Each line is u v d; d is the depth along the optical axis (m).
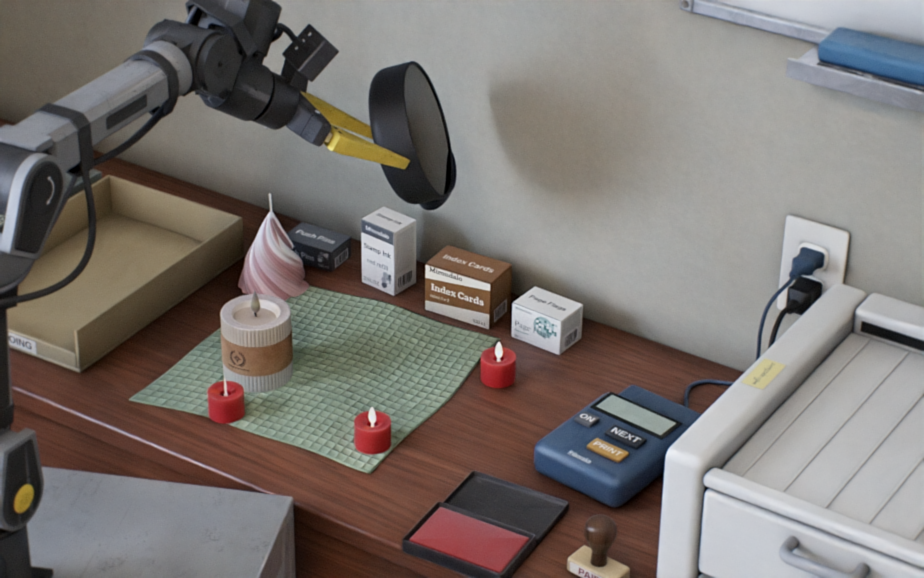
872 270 2.207
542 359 2.366
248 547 2.040
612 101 2.296
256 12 2.075
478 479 2.166
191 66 1.997
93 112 1.881
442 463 2.194
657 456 2.149
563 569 2.048
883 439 1.954
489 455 2.207
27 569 1.955
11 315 2.422
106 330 2.349
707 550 1.916
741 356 2.348
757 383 1.986
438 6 2.372
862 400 2.008
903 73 2.012
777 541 1.867
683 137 2.265
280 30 2.097
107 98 1.901
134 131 2.732
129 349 2.373
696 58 2.214
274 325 2.267
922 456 1.932
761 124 2.205
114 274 2.503
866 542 1.813
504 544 2.057
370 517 2.114
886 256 2.191
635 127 2.294
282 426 2.245
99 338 2.342
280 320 2.277
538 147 2.379
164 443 2.219
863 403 2.006
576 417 2.187
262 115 2.115
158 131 2.708
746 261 2.289
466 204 2.474
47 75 2.777
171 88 1.968
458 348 2.381
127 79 1.937
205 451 2.207
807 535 1.845
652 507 2.135
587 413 2.194
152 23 2.631
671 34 2.218
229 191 2.684
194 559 2.024
